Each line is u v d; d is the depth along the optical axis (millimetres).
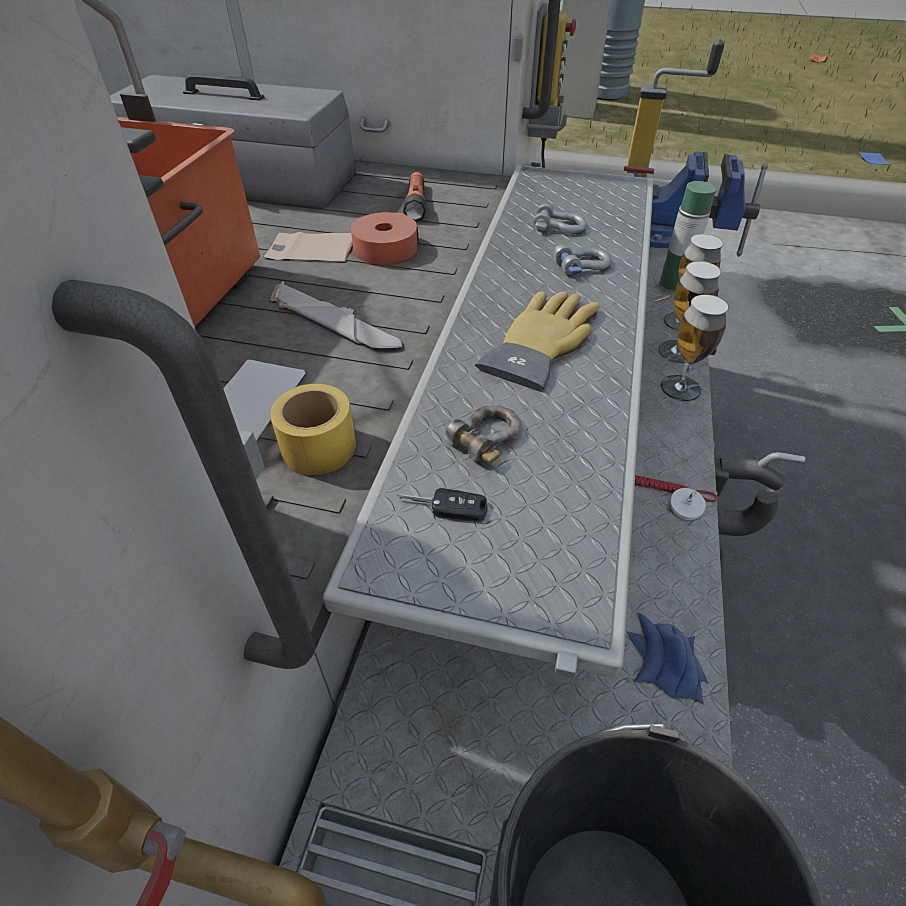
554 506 735
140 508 354
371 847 730
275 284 1156
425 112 1448
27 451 272
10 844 303
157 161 1093
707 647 847
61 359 281
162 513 374
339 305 1108
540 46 1480
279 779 654
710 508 1016
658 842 657
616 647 614
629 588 911
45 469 283
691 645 843
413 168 1533
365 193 1428
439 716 781
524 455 793
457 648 845
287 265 1204
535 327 941
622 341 965
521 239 1194
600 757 576
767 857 522
